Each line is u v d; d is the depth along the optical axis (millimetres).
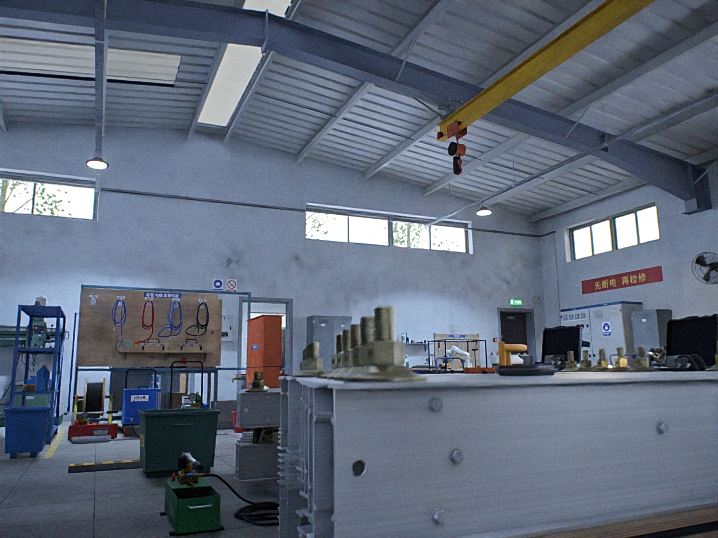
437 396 924
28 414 5161
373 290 11782
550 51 6253
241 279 10686
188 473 2944
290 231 11247
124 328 7669
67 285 9463
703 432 1165
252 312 15731
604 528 960
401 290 12053
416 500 878
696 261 9496
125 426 7247
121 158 10155
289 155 11508
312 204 11612
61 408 9132
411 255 12296
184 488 2867
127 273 9880
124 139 10231
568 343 6017
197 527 2640
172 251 10254
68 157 9796
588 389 1057
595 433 1046
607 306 11169
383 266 11971
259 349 5768
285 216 11256
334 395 853
